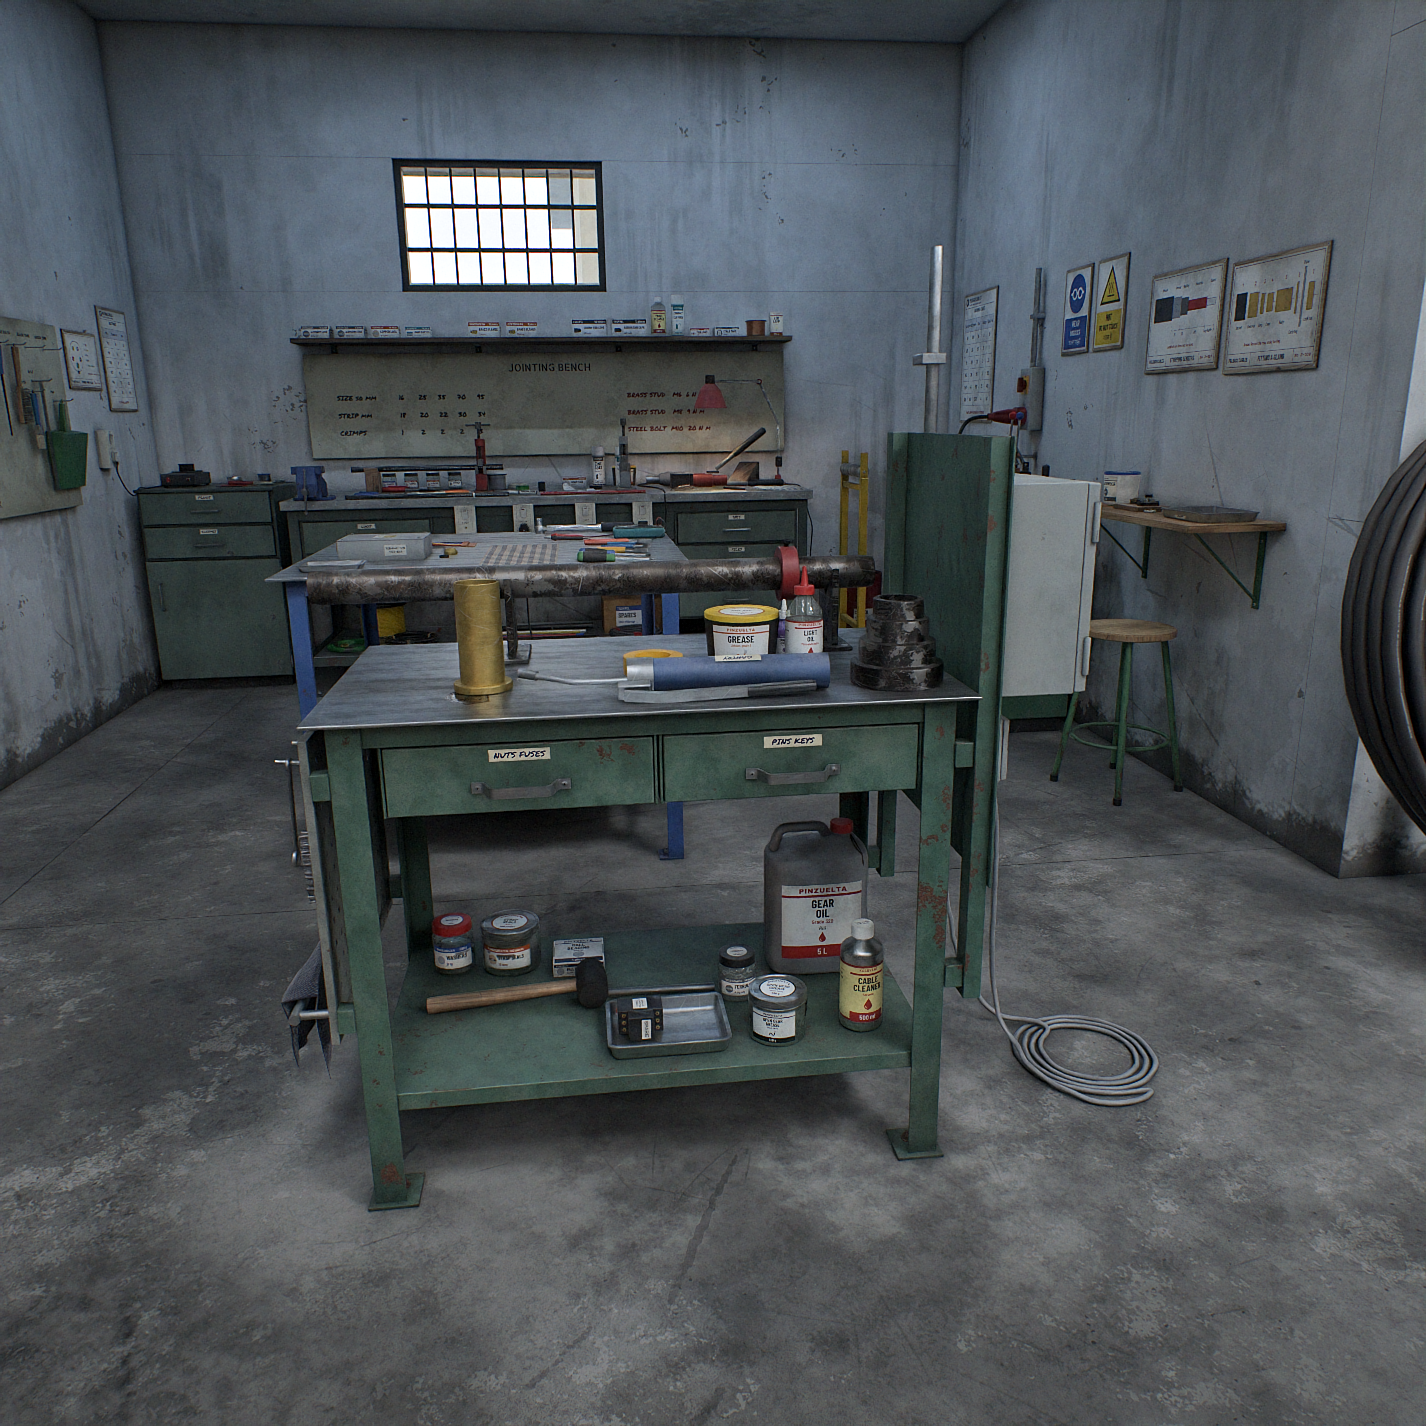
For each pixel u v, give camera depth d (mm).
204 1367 1479
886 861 2275
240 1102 2057
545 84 5218
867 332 5698
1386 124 2670
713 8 4893
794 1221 1733
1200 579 3556
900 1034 1886
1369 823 2933
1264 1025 2266
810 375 5717
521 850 3244
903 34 5261
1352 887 2914
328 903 1703
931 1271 1628
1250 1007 2335
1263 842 3226
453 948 2086
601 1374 1460
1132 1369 1456
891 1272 1627
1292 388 3061
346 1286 1615
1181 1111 1992
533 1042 1877
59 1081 2131
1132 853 3159
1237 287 3278
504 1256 1669
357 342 5175
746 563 1968
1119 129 3939
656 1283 1612
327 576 1882
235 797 3739
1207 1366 1459
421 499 4894
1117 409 4045
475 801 1632
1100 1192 1788
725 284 5550
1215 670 3496
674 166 5380
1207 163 3414
